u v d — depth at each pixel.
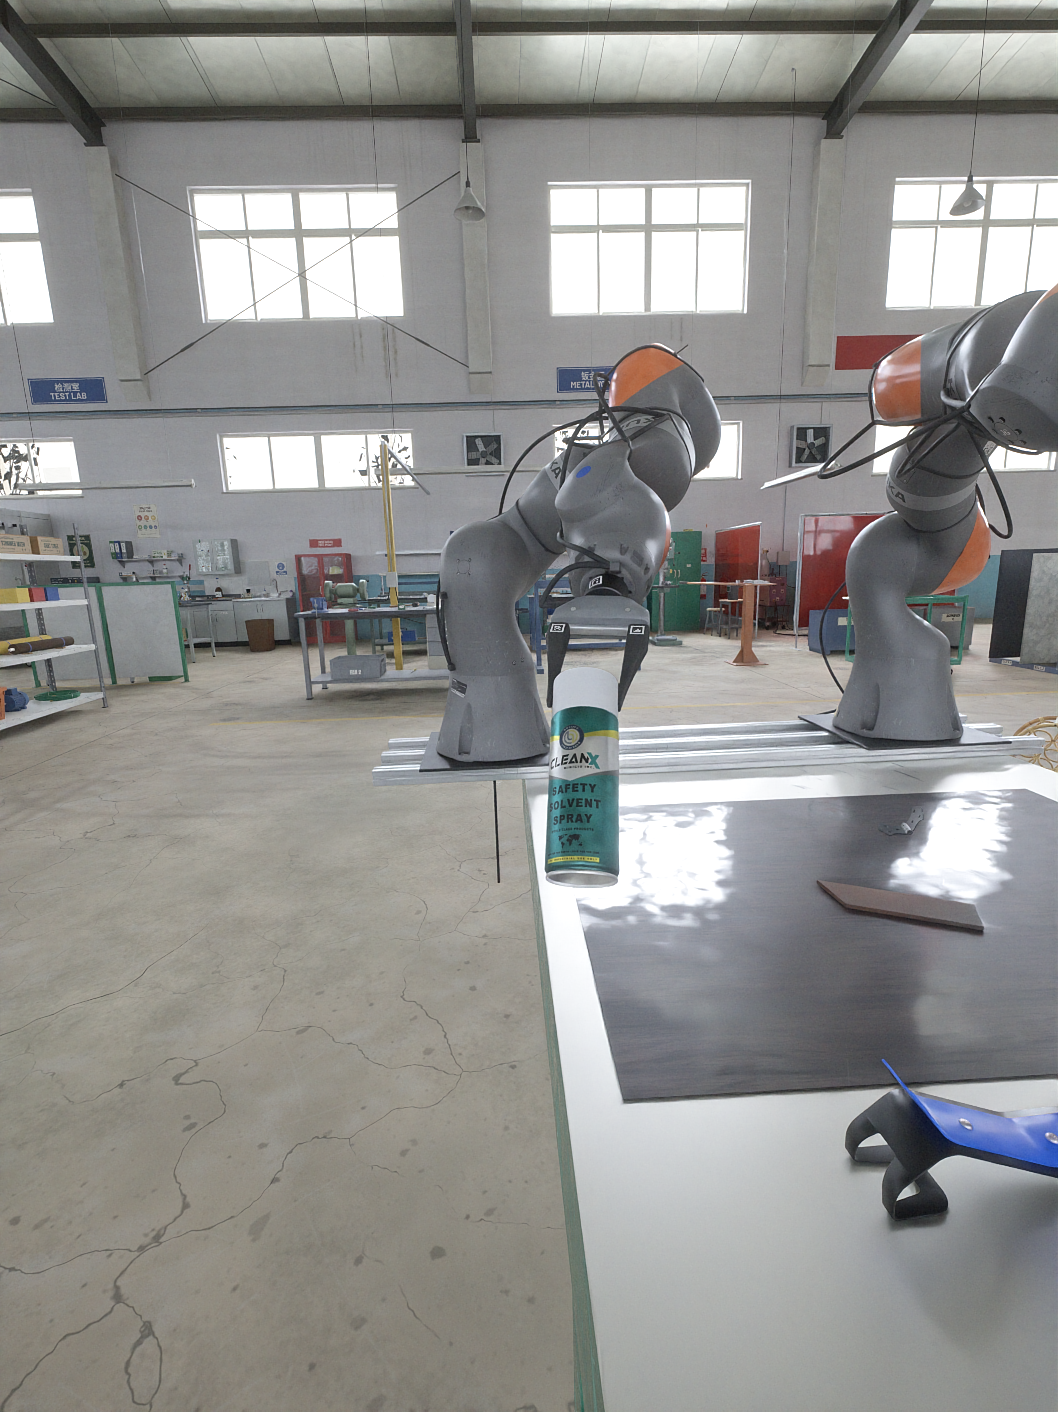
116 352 10.893
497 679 1.210
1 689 5.092
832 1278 0.354
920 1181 0.405
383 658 6.731
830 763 1.250
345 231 10.970
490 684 1.210
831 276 11.086
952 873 0.800
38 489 9.343
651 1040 0.534
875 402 0.974
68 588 7.508
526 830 1.367
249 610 11.528
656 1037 0.537
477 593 1.150
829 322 11.236
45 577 11.448
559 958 0.653
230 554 11.583
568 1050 0.528
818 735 1.349
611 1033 0.543
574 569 0.720
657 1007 0.574
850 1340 0.326
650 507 0.771
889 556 1.244
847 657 6.923
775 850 0.880
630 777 1.210
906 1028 0.538
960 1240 0.372
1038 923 0.686
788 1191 0.404
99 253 10.583
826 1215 0.388
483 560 1.140
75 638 7.628
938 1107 0.412
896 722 1.269
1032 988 0.583
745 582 7.611
